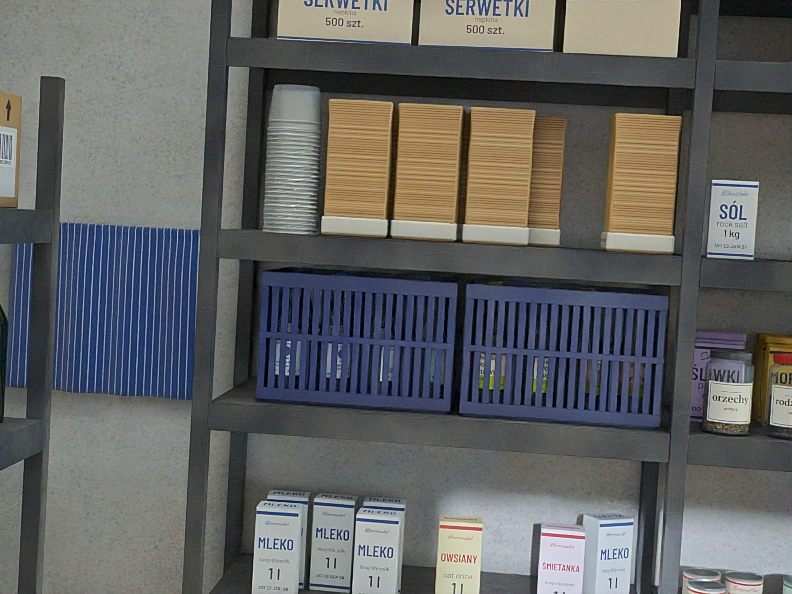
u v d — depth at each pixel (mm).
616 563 2781
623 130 2566
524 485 3041
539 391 2605
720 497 3005
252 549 3100
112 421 3113
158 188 3077
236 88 3051
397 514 2697
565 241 3006
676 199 2941
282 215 3057
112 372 3045
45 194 2348
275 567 2698
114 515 3124
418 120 2612
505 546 3051
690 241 2540
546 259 2566
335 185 2617
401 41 2611
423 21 2619
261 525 2695
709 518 3009
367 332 2637
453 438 2598
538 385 2605
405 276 2920
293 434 2624
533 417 2607
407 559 3071
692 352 2550
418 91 3005
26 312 3050
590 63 2541
